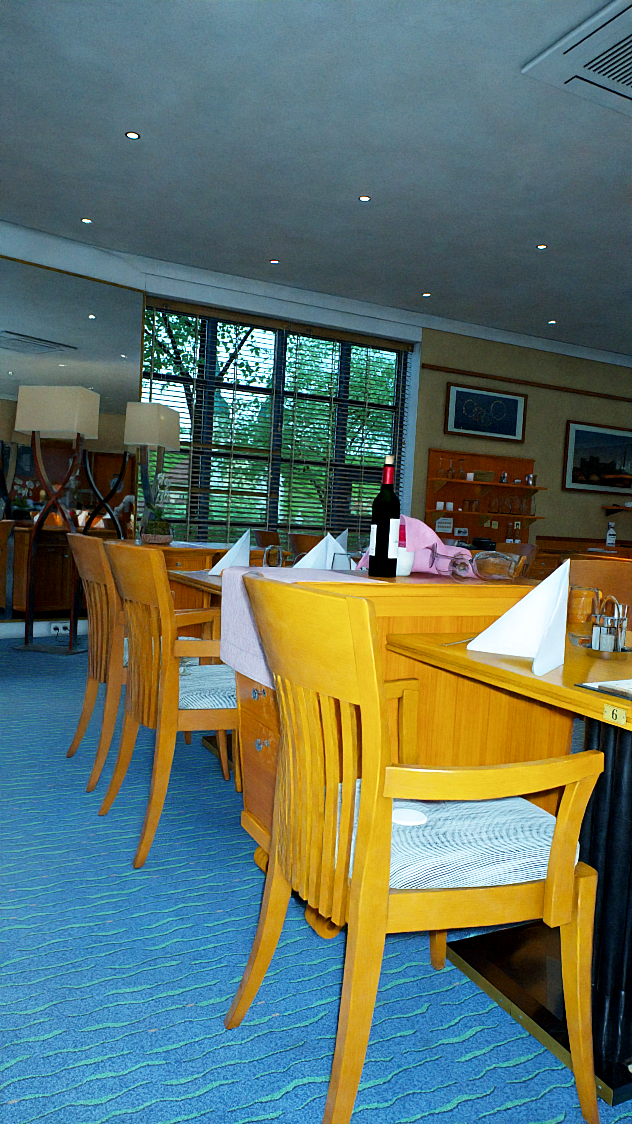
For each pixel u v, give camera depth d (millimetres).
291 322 6906
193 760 3158
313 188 4667
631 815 1585
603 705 1220
